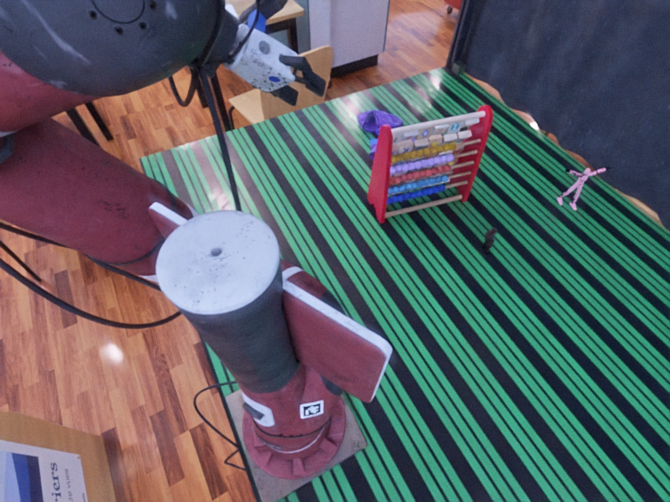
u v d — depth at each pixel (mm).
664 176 1047
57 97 201
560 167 1210
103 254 359
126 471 1430
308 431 554
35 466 1054
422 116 1351
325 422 569
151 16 172
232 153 1222
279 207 1093
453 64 1503
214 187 1134
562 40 1151
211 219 260
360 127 1309
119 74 192
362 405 785
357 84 2944
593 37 1054
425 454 735
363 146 1252
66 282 1895
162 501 1378
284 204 1100
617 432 762
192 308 227
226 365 340
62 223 301
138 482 1411
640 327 895
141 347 1709
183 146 1238
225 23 556
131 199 348
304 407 505
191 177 1157
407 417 773
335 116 1342
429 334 877
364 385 336
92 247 342
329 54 1706
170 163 1191
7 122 208
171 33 183
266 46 606
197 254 243
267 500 674
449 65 1534
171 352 1699
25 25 161
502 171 1195
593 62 1093
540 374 828
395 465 723
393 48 3271
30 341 1716
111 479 1413
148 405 1568
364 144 1258
